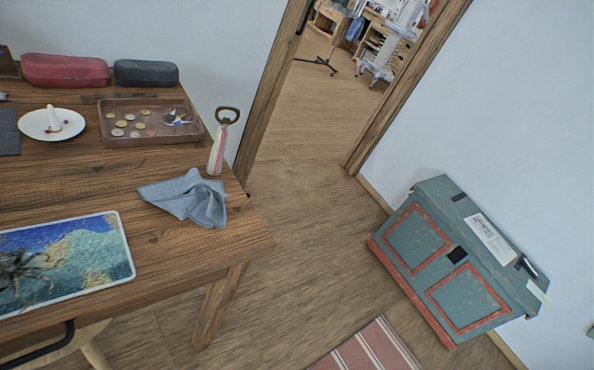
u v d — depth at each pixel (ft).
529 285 3.674
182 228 1.503
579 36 3.472
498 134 4.459
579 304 3.935
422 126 5.545
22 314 0.957
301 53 12.839
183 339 3.230
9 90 1.680
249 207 1.791
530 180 4.194
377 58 12.250
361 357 3.872
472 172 4.929
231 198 1.786
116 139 1.641
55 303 1.018
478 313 3.953
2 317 0.925
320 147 7.475
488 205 4.793
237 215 1.711
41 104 1.700
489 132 4.568
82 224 1.273
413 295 4.804
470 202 4.740
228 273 1.804
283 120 7.748
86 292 1.083
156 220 1.472
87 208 1.350
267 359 3.438
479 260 3.795
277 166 6.256
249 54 3.088
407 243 4.796
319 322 4.075
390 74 12.876
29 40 1.918
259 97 3.604
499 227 4.693
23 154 1.405
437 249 4.366
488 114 4.523
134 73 2.104
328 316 4.198
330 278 4.713
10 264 0.941
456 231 4.004
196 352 3.184
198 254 1.435
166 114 2.099
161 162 1.767
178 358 3.060
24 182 1.302
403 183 6.136
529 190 4.228
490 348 4.843
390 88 5.730
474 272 3.908
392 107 5.788
